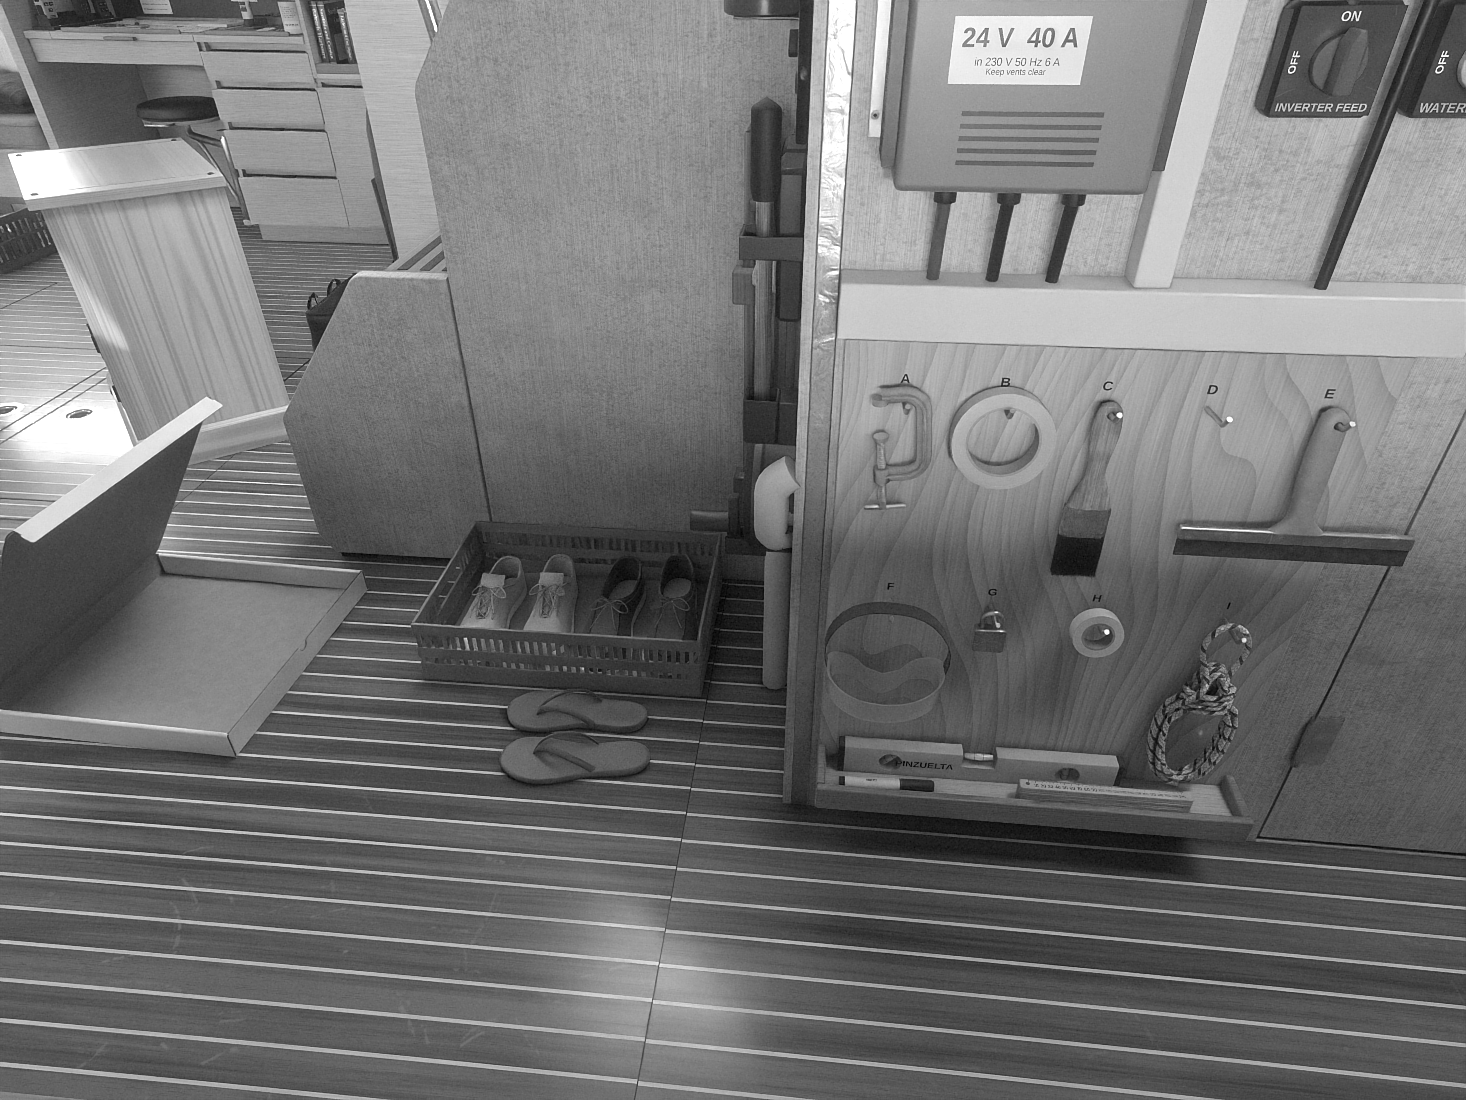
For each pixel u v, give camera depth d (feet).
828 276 3.268
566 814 4.803
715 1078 3.719
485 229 5.257
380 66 7.153
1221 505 3.574
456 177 5.111
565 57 4.719
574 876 4.495
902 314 3.148
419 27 6.973
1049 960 4.132
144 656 5.823
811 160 3.058
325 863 4.564
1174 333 3.093
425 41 7.022
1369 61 2.654
